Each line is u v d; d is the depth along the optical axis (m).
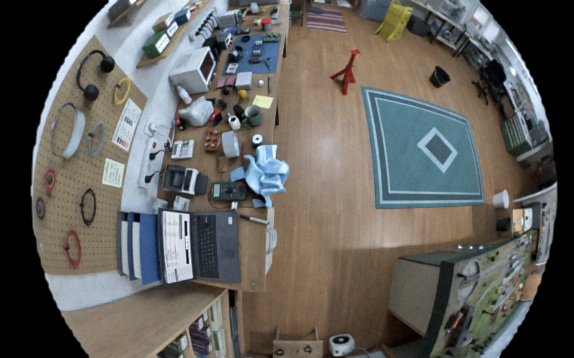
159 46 0.491
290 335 1.447
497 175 1.801
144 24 0.426
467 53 2.205
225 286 0.829
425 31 2.102
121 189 0.590
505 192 1.507
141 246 0.554
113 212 0.535
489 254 0.778
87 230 0.367
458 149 1.826
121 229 0.572
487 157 1.845
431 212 1.677
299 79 1.915
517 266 0.687
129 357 0.190
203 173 0.927
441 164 1.774
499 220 1.607
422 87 1.986
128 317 0.385
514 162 1.892
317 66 1.963
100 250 0.427
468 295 0.751
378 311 1.494
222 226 0.864
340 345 1.243
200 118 0.931
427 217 1.667
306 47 2.031
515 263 0.692
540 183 1.782
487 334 0.566
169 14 0.445
